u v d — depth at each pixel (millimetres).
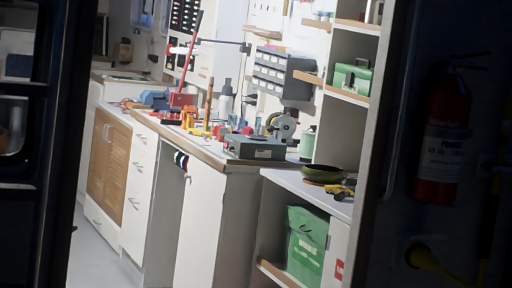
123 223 6155
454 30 3341
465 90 3242
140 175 5903
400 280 3446
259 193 4729
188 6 6758
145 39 8279
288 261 4571
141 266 5762
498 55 3409
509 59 3424
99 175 6863
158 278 5803
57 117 2988
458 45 3355
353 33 4647
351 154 4752
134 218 5952
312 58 5389
